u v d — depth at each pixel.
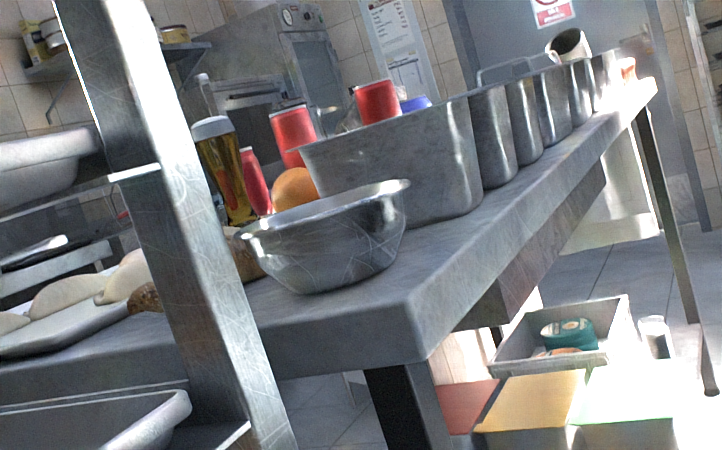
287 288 0.522
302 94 3.772
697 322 2.044
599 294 3.268
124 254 2.475
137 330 0.587
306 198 0.980
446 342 2.353
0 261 2.293
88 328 0.619
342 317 0.444
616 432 1.451
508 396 1.663
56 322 0.753
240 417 0.305
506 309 0.894
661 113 3.847
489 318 0.906
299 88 3.770
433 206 0.649
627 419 1.396
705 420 1.966
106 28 0.281
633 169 2.095
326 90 4.211
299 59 4.230
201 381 0.309
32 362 0.589
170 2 4.139
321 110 4.028
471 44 4.102
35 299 0.830
